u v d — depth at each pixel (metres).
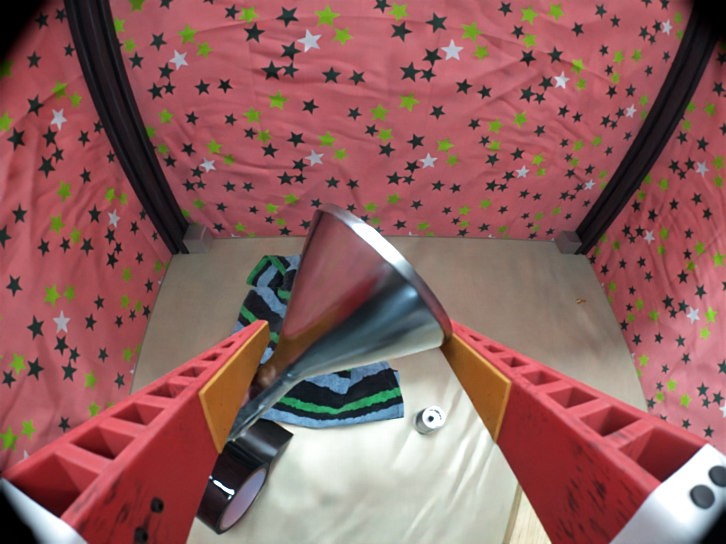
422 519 0.255
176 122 0.299
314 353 0.083
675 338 0.291
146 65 0.225
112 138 0.257
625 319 0.411
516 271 0.483
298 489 0.270
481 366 0.070
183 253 0.454
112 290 0.294
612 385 0.354
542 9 0.202
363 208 0.458
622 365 0.375
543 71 0.268
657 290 0.337
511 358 0.069
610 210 0.415
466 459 0.300
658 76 0.226
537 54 0.251
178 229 0.417
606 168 0.384
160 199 0.357
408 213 0.472
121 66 0.209
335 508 0.260
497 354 0.071
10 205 0.124
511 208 0.468
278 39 0.240
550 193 0.438
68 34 0.127
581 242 0.497
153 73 0.236
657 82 0.234
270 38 0.238
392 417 0.322
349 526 0.248
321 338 0.080
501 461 0.297
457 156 0.383
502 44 0.247
